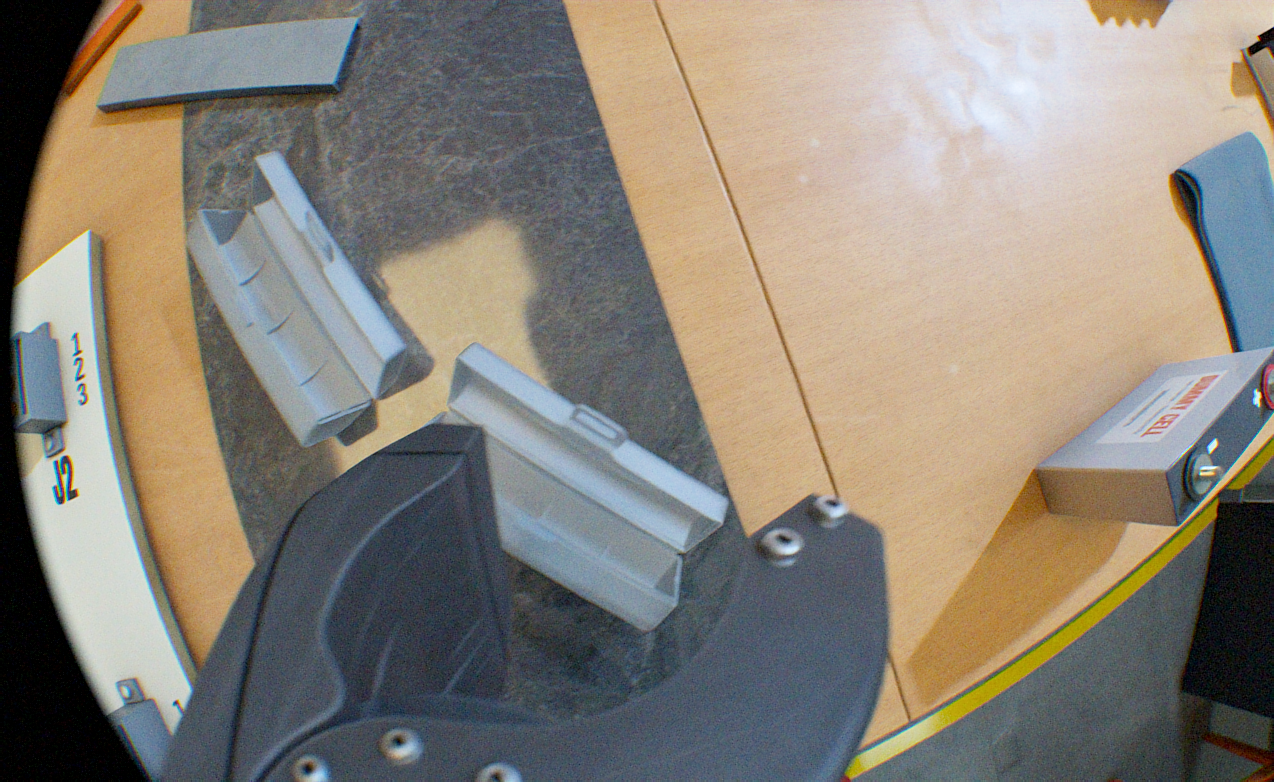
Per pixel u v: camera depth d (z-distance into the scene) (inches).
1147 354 12.04
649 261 9.86
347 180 8.83
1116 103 12.84
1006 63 12.07
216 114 8.28
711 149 10.35
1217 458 8.10
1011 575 10.65
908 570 10.21
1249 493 50.76
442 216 9.14
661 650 9.12
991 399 10.92
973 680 10.27
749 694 2.80
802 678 2.93
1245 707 41.55
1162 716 51.10
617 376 9.48
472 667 4.88
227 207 8.25
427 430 4.90
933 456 10.54
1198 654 51.00
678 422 9.60
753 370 10.02
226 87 8.07
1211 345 12.70
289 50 8.43
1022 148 11.82
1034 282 11.45
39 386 5.78
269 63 8.32
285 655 2.42
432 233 9.08
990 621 10.46
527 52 9.72
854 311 10.51
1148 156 12.88
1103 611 50.01
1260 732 56.10
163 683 6.44
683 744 2.49
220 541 7.71
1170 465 7.81
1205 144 13.71
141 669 6.34
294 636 2.54
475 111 9.42
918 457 10.47
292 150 8.63
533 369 9.22
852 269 10.59
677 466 9.52
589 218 9.65
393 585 3.67
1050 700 47.82
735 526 9.60
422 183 9.12
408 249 8.97
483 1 9.64
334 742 2.10
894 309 10.68
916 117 11.29
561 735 2.45
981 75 11.84
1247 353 9.56
